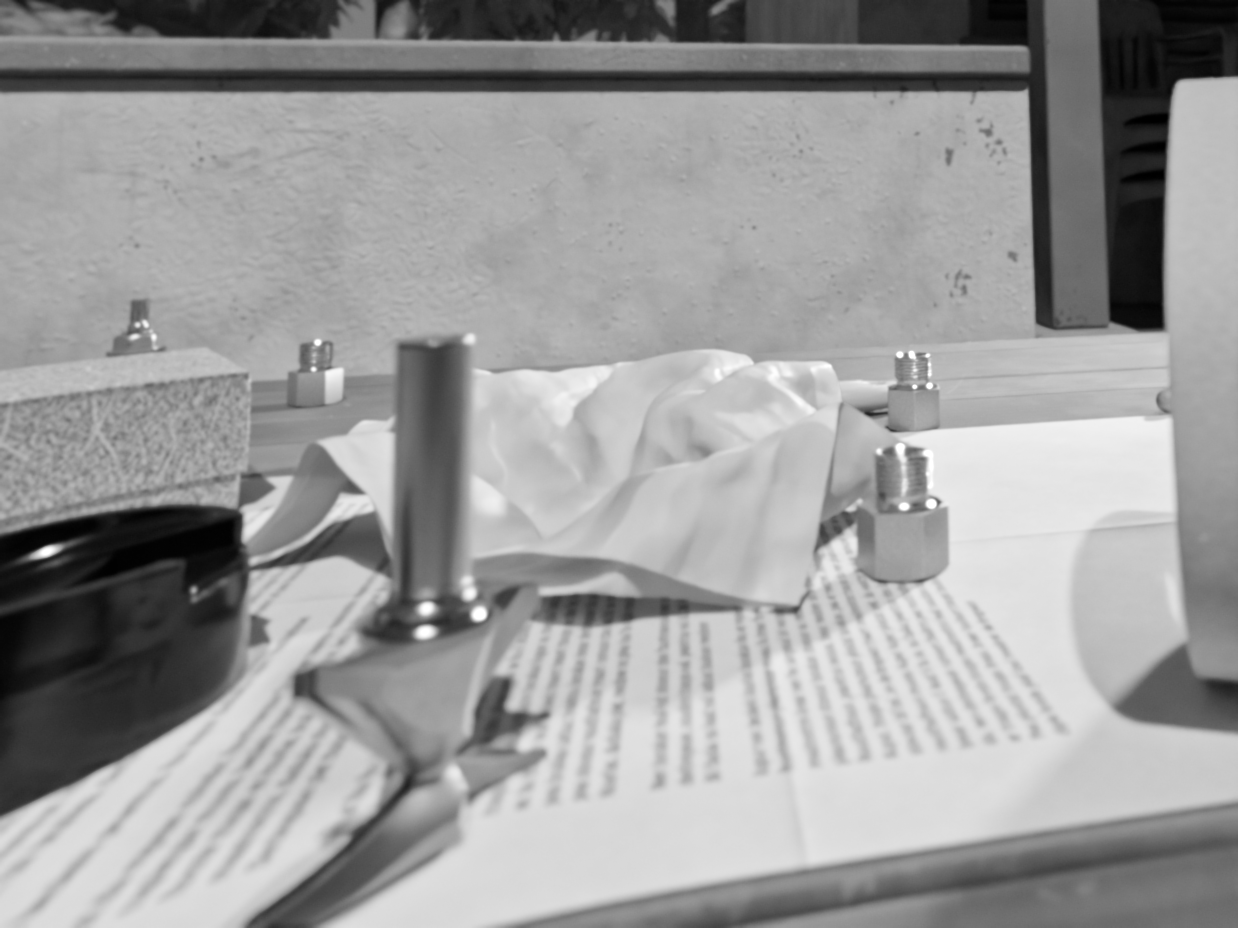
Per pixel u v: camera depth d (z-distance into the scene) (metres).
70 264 1.636
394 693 0.174
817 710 0.226
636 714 0.226
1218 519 0.193
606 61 1.802
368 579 0.309
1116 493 0.379
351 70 1.721
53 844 0.202
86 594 0.218
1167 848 0.184
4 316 1.616
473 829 0.187
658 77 1.837
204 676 0.235
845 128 1.898
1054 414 0.514
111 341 1.638
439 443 0.189
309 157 1.716
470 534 0.194
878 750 0.209
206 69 1.678
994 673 0.241
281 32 14.107
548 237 1.780
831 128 1.893
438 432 0.189
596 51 1.800
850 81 1.908
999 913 0.164
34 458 0.350
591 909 0.168
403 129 1.748
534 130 1.790
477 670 0.186
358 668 0.173
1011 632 0.263
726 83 1.862
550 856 0.179
